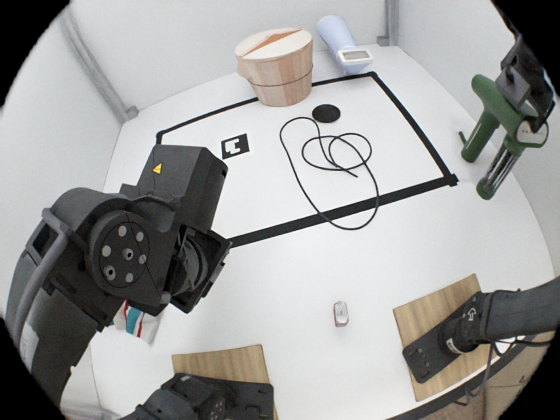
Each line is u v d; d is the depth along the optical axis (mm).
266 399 341
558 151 254
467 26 393
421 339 342
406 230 460
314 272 457
